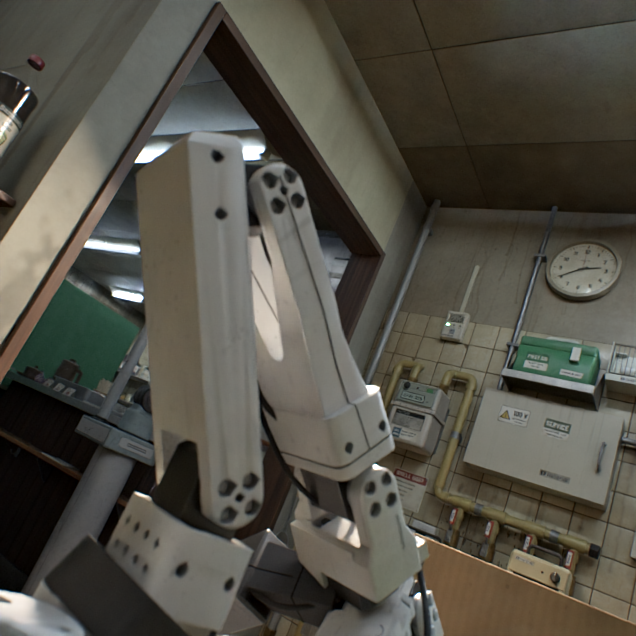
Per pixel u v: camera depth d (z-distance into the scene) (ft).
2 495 10.178
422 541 0.855
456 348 7.366
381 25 6.041
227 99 8.318
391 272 8.147
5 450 10.771
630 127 5.943
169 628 0.603
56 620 0.549
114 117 4.271
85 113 4.099
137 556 0.654
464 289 7.736
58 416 10.490
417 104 6.877
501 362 6.987
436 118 6.961
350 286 7.735
